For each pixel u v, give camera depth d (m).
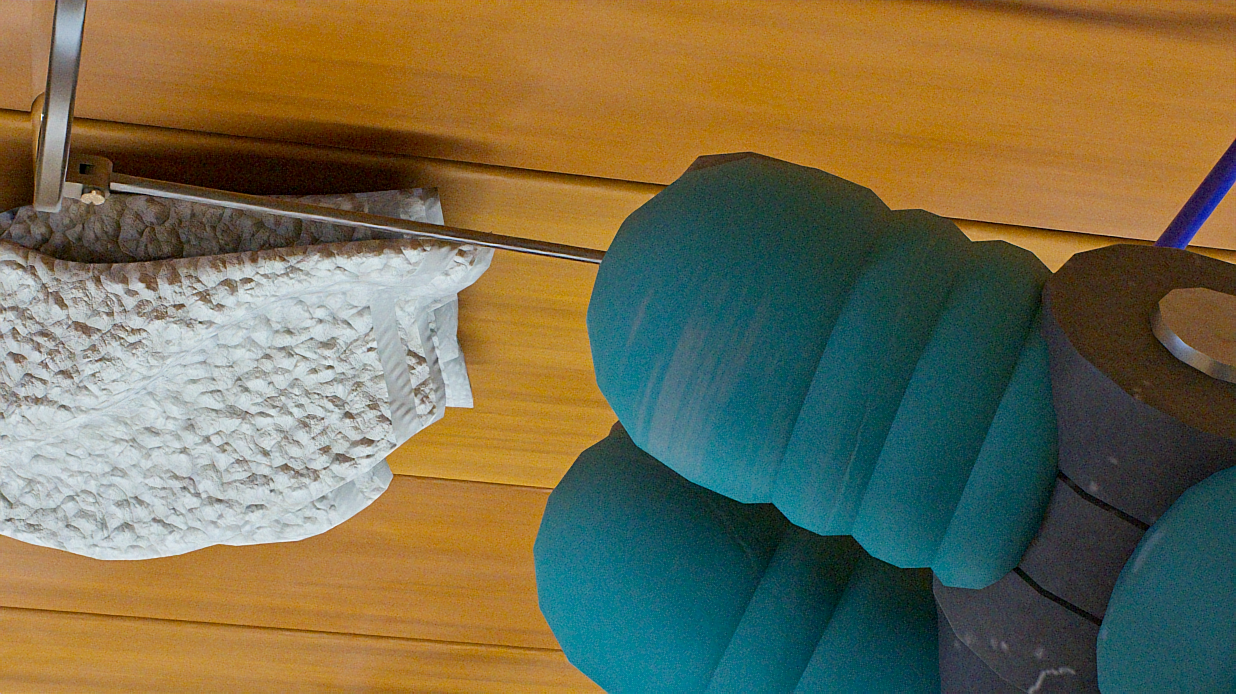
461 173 0.305
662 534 0.098
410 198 0.300
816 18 0.273
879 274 0.085
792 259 0.085
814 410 0.085
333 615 0.456
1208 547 0.080
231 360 0.298
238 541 0.329
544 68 0.283
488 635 0.466
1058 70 0.282
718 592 0.097
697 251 0.086
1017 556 0.085
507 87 0.287
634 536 0.098
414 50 0.279
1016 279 0.085
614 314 0.087
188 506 0.306
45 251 0.301
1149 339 0.084
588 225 0.316
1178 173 0.303
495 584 0.440
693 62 0.281
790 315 0.084
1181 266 0.088
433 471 0.392
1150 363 0.082
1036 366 0.084
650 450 0.090
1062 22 0.273
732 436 0.086
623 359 0.087
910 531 0.086
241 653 0.476
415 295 0.297
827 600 0.097
